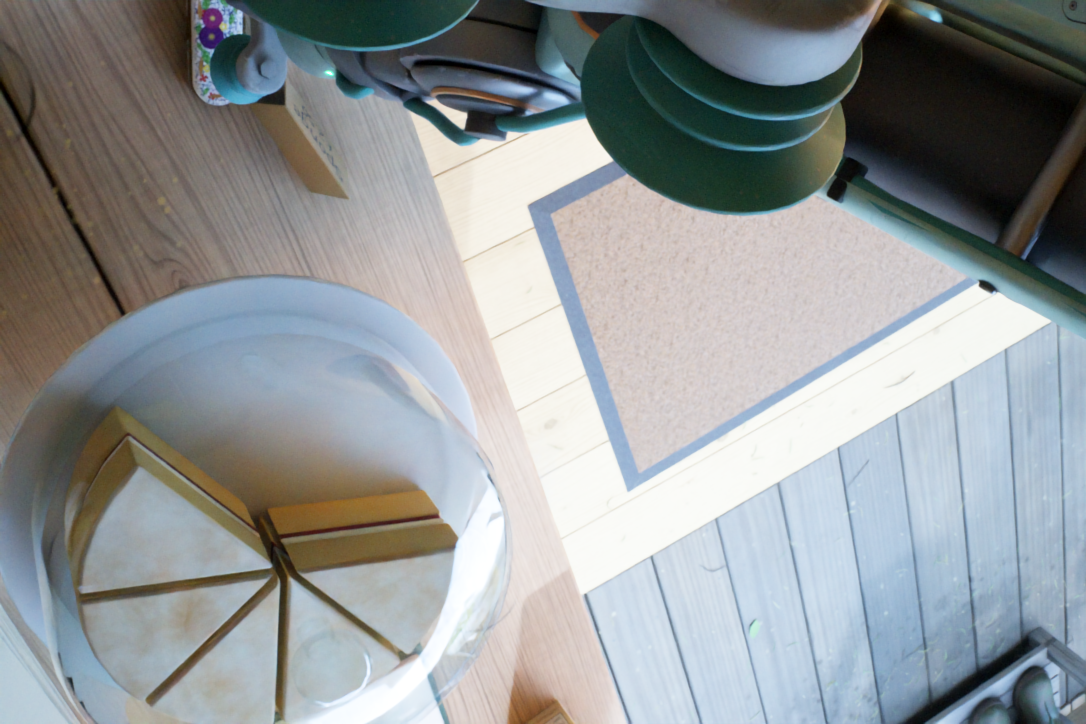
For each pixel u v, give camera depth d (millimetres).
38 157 591
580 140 1754
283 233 655
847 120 314
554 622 866
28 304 610
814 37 115
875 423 2288
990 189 295
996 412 2439
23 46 559
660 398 2017
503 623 844
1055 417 2536
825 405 2207
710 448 2122
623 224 1841
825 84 125
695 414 2067
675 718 2386
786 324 2074
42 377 629
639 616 2219
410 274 700
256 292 571
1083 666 2721
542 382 1902
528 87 384
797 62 118
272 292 575
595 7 121
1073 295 277
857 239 2066
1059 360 2468
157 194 616
